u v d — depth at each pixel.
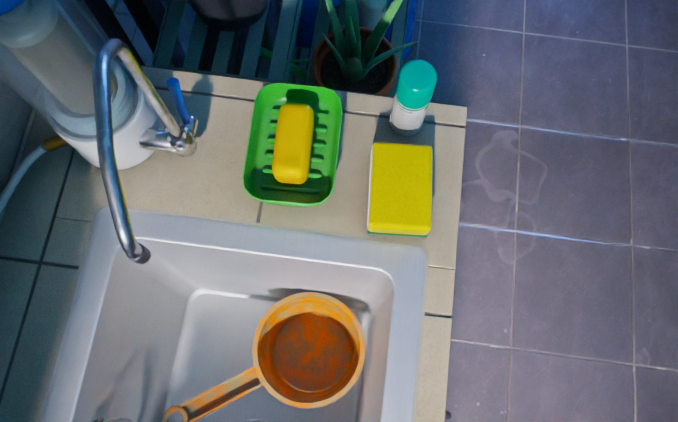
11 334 0.513
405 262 0.540
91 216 0.547
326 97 0.575
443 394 0.506
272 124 0.573
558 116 1.536
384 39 0.820
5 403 0.495
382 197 0.526
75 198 0.552
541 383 1.327
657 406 1.318
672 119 1.541
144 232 0.543
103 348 0.536
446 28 1.611
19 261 0.534
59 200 0.553
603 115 1.540
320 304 0.710
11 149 0.551
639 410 1.314
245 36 1.527
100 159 0.312
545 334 1.361
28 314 0.518
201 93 0.591
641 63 1.591
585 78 1.572
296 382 0.737
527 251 1.421
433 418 0.500
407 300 0.529
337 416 0.729
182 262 0.625
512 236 1.432
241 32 1.478
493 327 1.363
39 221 0.545
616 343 1.359
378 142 0.544
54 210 0.549
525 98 1.550
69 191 0.554
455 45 1.595
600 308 1.383
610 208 1.460
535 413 1.307
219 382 0.738
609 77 1.575
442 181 0.566
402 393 0.504
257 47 0.733
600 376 1.335
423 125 0.584
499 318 1.370
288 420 0.726
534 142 1.511
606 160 1.500
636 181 1.484
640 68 1.586
